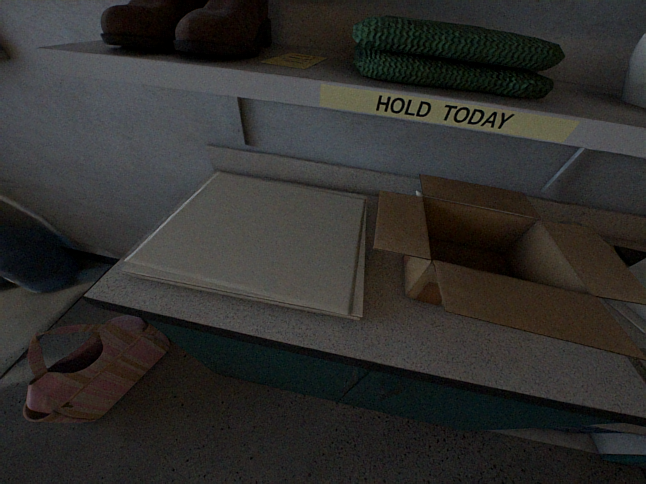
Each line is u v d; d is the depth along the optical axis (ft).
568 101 0.950
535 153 1.758
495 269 1.692
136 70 0.933
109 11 0.857
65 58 0.947
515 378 1.187
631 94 1.027
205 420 3.180
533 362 1.250
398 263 1.681
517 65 0.800
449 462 3.056
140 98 2.023
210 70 0.885
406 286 1.495
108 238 4.030
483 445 3.206
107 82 1.968
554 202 1.964
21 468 2.695
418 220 1.424
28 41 1.826
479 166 1.915
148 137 2.313
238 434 3.105
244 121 2.008
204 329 1.298
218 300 1.372
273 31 1.513
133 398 3.284
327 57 1.246
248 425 3.180
